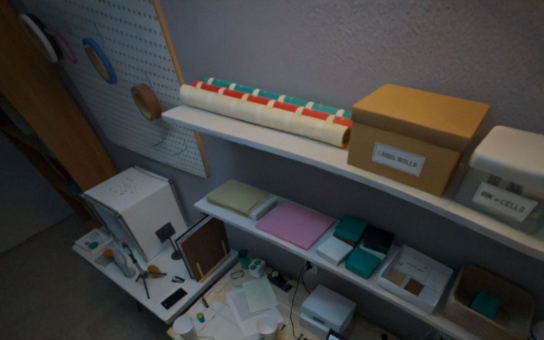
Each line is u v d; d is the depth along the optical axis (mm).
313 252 888
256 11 617
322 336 1257
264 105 655
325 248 856
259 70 708
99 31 919
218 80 764
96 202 1280
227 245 1492
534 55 442
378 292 809
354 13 524
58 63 1229
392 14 496
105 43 940
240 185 1043
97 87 1146
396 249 905
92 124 1447
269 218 961
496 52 459
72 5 914
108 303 2293
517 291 722
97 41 956
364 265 821
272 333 1174
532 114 484
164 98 958
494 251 712
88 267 2527
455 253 796
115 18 844
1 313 2230
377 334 1291
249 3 616
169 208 1443
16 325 2166
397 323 1228
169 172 1360
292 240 900
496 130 474
